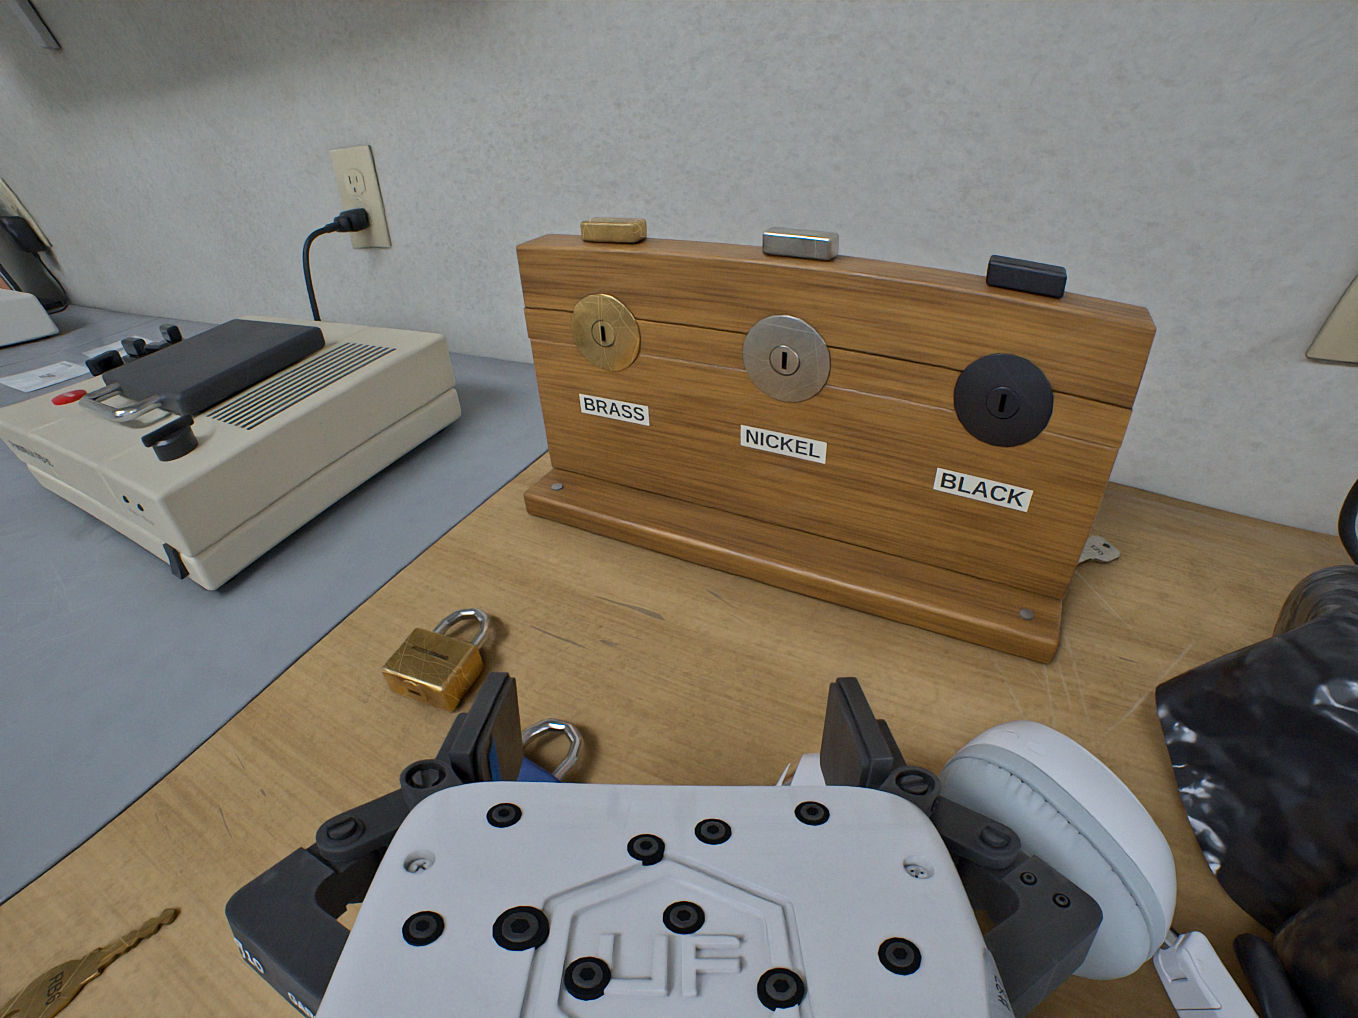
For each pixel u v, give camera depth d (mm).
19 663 340
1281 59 287
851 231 450
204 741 295
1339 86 285
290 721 305
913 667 323
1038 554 320
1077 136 344
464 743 145
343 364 475
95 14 675
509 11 458
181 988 203
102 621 368
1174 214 341
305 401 423
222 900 229
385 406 476
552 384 414
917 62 362
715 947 83
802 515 381
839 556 369
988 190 389
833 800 113
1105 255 374
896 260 447
